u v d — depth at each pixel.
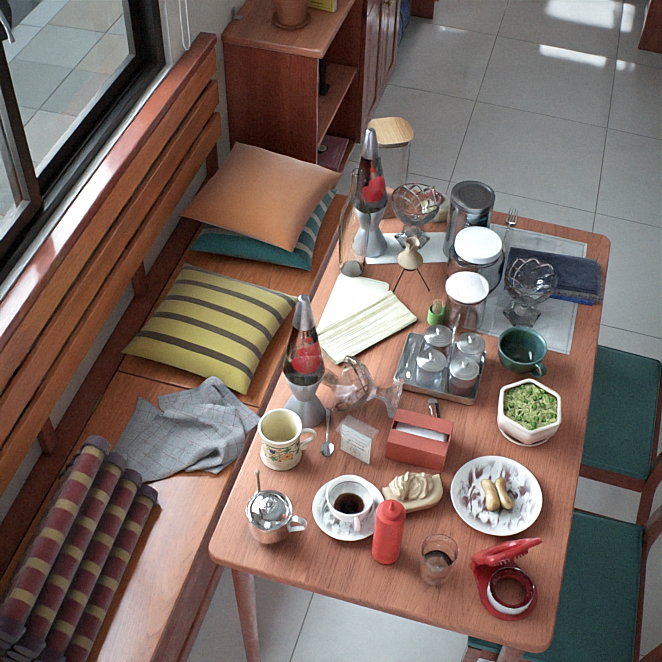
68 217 2.170
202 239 2.779
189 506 2.262
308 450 1.993
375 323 2.221
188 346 2.477
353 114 3.666
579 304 2.285
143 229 2.564
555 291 2.288
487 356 2.171
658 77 4.304
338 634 2.502
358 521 1.810
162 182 2.605
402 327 2.214
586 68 4.332
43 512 2.186
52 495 2.216
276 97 3.025
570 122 4.040
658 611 2.548
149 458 2.346
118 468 2.141
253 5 3.011
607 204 3.682
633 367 2.534
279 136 3.143
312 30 2.911
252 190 2.714
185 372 2.535
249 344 2.492
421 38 4.468
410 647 2.480
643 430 2.401
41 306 2.083
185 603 2.234
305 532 1.864
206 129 2.865
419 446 1.931
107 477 2.113
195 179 2.997
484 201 2.246
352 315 2.233
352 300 2.279
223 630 2.504
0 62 1.832
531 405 2.008
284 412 1.938
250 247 2.758
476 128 3.993
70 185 2.227
